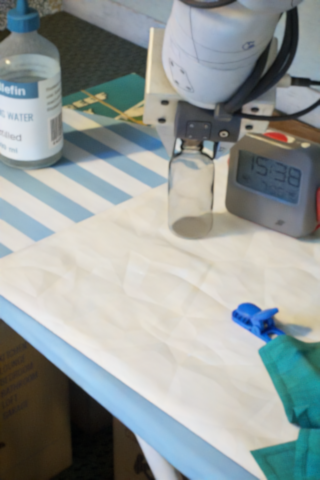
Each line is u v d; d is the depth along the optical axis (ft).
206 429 2.901
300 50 9.969
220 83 2.805
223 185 3.831
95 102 7.040
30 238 3.585
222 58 2.700
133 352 3.140
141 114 6.921
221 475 2.787
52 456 6.648
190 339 3.186
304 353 3.092
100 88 7.189
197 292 3.359
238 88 2.843
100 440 6.973
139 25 11.289
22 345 6.117
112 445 6.940
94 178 3.871
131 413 2.976
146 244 3.553
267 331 3.196
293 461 2.806
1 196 3.778
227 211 3.705
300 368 3.037
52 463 6.671
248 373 3.073
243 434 2.887
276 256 3.506
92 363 3.110
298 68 10.060
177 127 2.998
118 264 3.468
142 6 11.232
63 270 3.442
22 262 3.473
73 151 4.014
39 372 6.294
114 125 4.164
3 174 3.889
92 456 6.864
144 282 3.396
